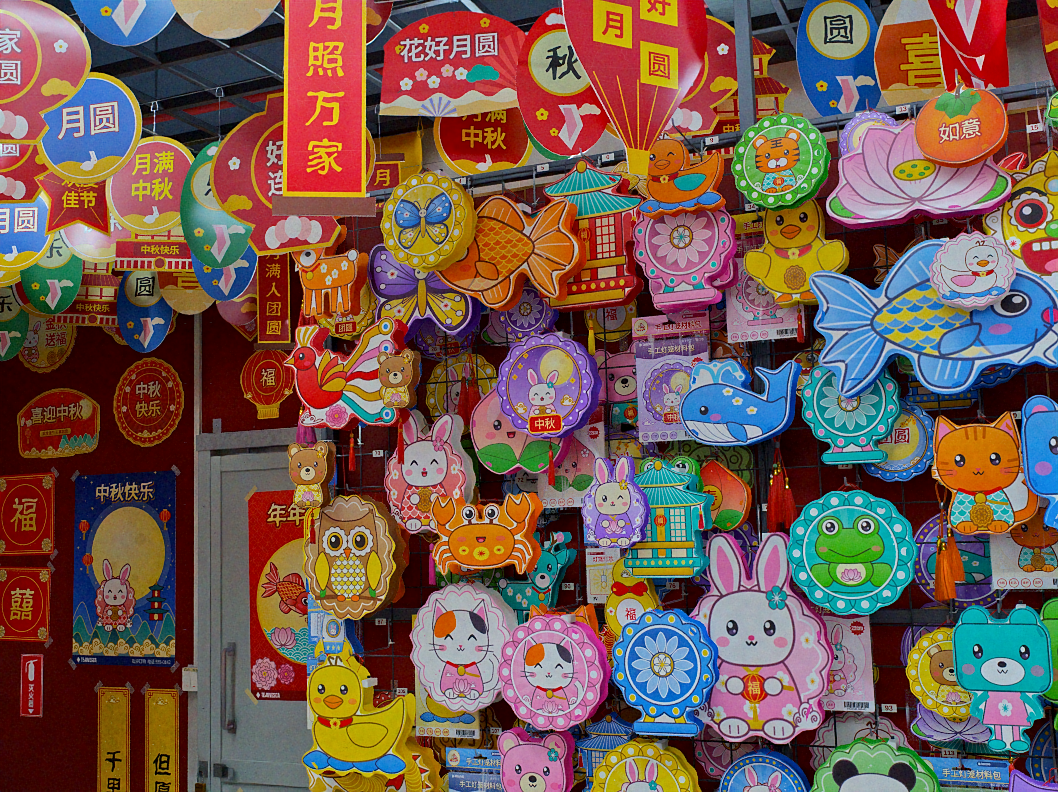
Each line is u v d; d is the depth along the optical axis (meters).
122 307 4.259
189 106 3.919
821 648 2.065
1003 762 1.994
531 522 2.285
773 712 2.085
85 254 3.791
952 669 1.974
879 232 2.239
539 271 2.294
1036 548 2.002
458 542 2.314
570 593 2.426
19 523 4.824
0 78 2.242
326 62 1.593
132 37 1.971
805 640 2.076
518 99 2.801
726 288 2.237
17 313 4.551
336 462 2.676
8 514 4.854
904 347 2.003
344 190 1.571
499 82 2.919
